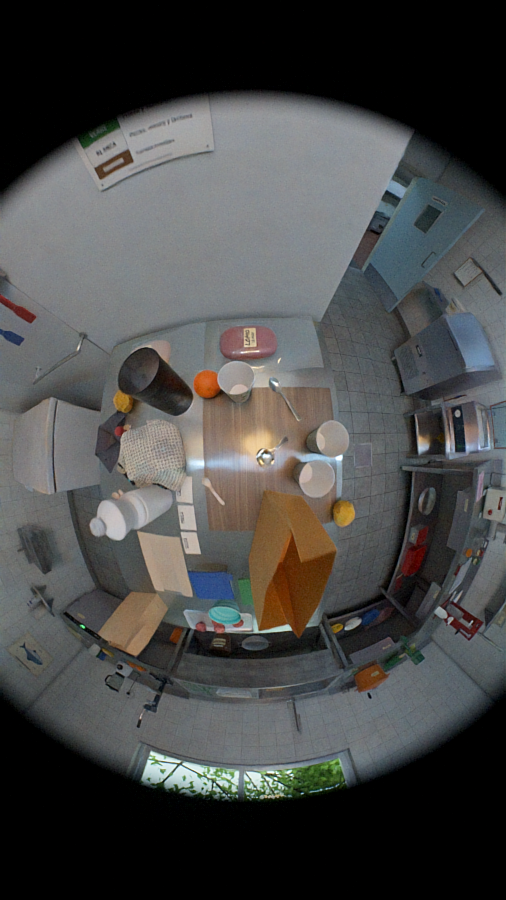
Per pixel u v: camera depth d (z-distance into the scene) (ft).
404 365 3.840
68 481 2.118
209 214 0.359
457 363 1.808
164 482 1.324
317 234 0.505
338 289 4.671
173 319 1.438
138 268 0.662
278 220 0.432
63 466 2.026
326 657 1.938
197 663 1.927
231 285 1.092
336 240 0.517
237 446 1.452
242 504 1.431
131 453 1.206
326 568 0.629
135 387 1.018
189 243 0.580
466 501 1.649
